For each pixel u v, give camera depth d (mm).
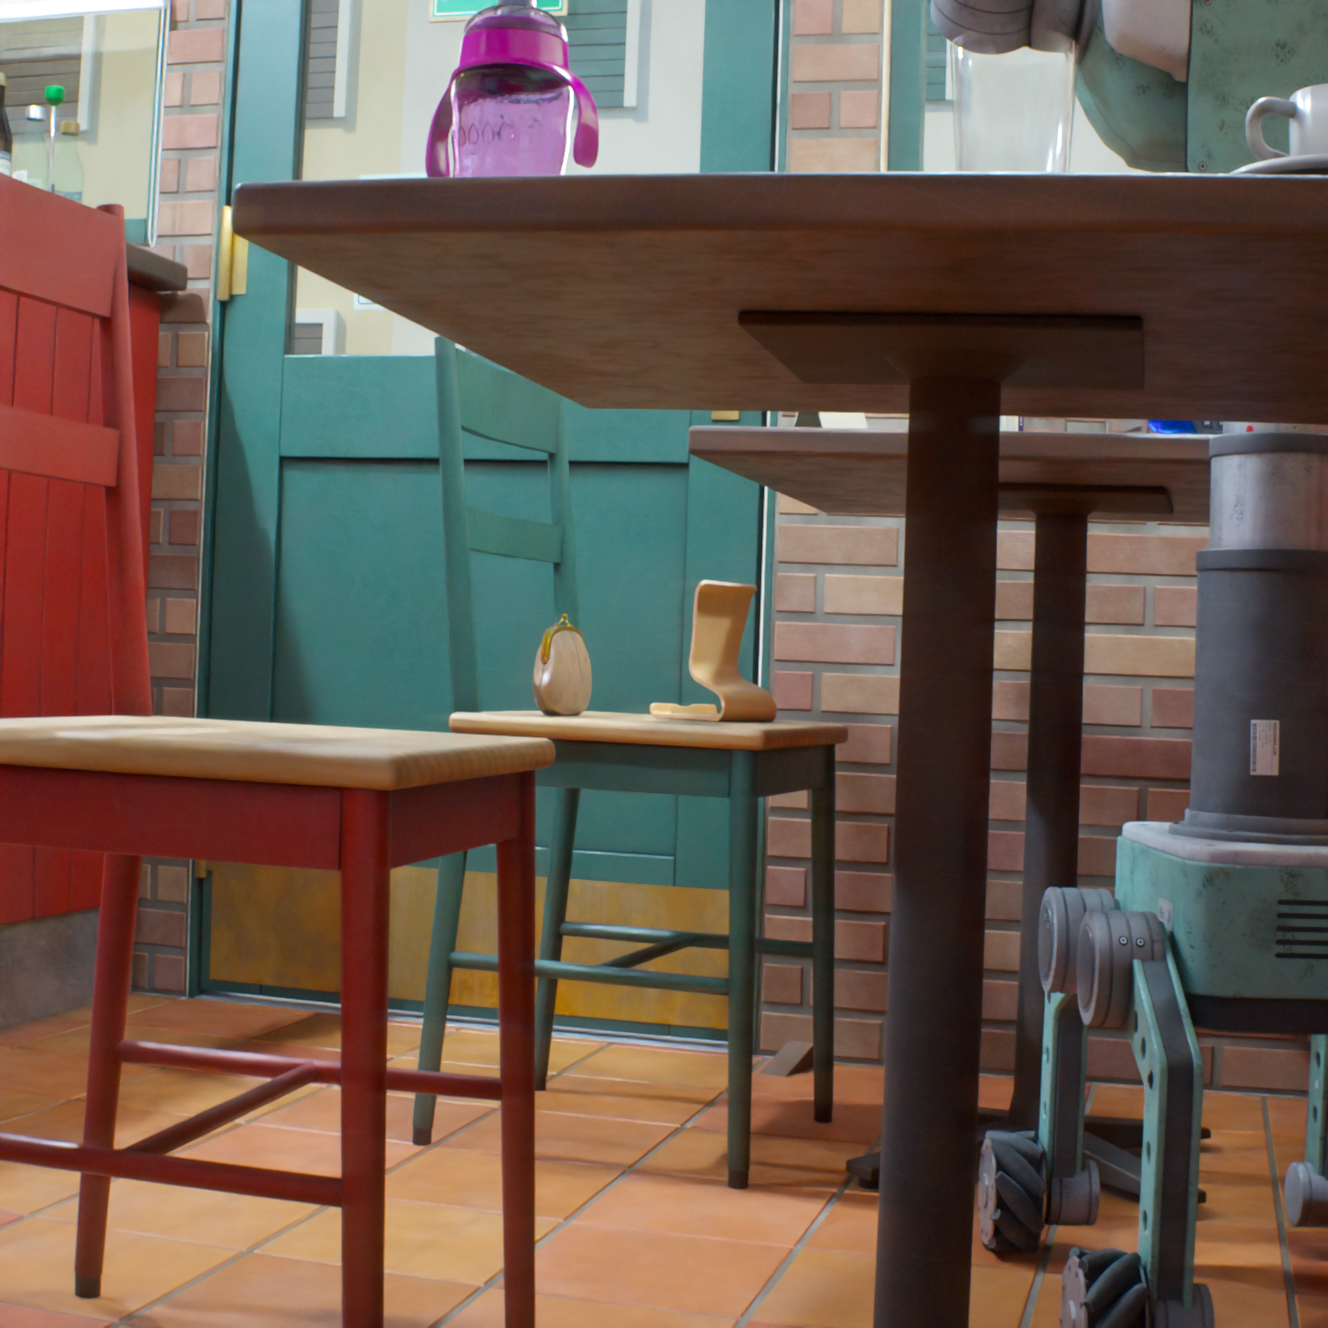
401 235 1128
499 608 3295
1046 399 1663
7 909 3005
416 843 1437
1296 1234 2173
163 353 3432
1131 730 3019
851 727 3122
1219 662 1843
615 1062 3037
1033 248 1086
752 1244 2086
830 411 1808
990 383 1400
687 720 2556
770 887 3147
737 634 2655
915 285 1208
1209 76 1778
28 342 3018
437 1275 1924
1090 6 1854
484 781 1596
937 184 1054
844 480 2441
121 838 1392
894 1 3195
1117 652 3025
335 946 3338
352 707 3355
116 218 1787
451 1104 2688
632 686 3236
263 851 1371
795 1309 1872
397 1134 2499
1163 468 2133
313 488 3382
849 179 1064
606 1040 3208
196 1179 1368
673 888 3198
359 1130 1337
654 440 3225
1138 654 3017
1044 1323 1849
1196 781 1872
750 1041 2325
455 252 1171
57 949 3162
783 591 3154
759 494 3183
